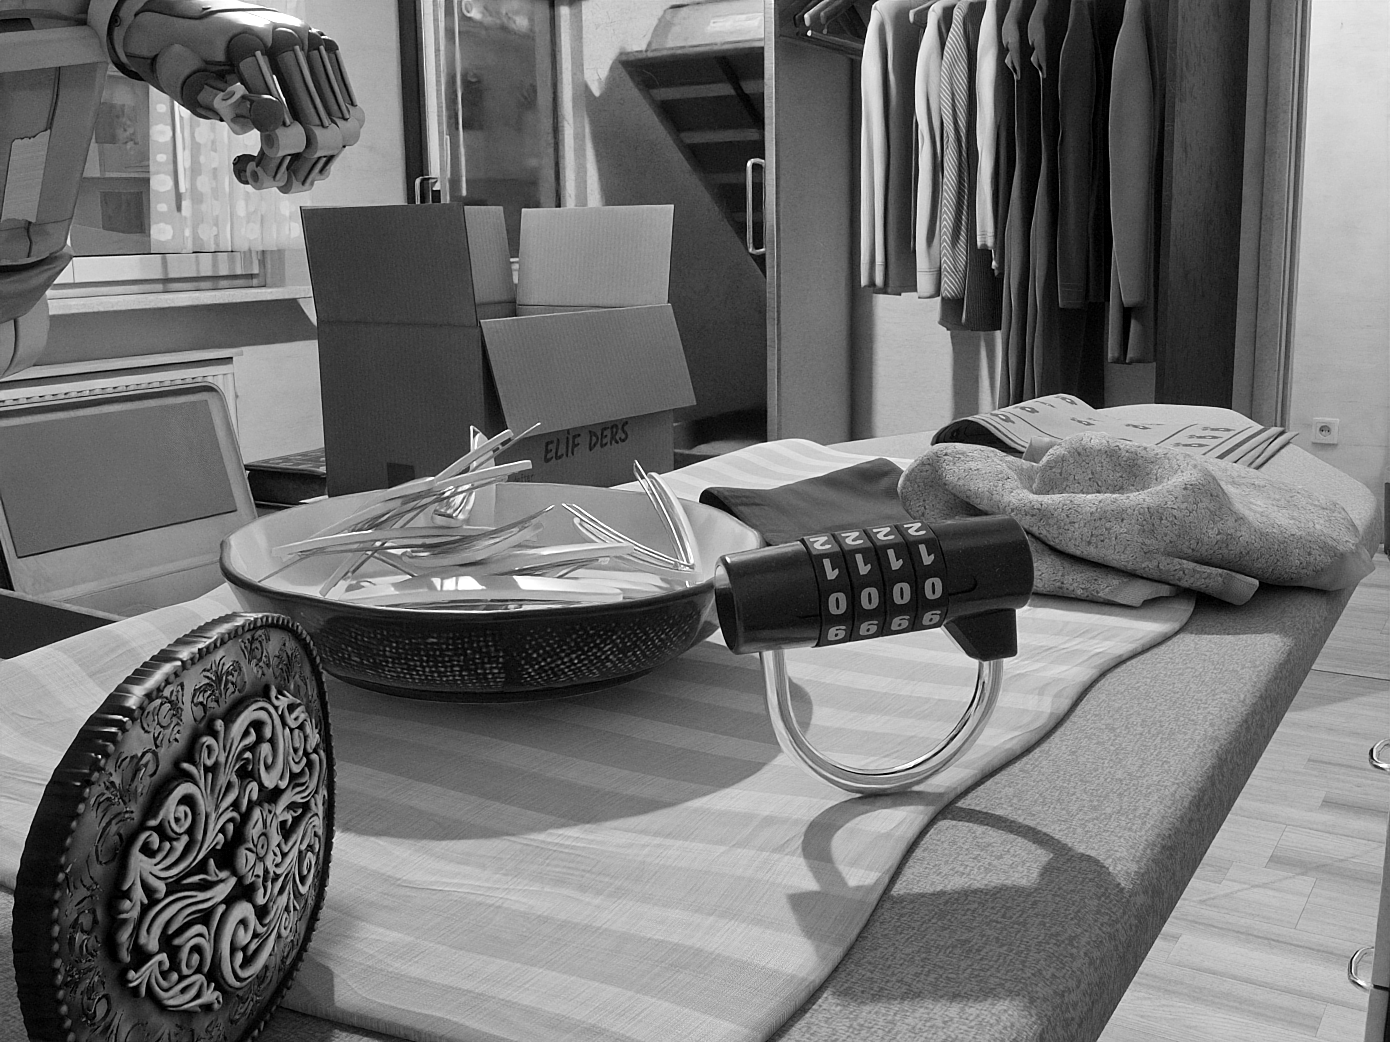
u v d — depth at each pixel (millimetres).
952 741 353
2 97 510
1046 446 631
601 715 420
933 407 3561
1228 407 3141
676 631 407
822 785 361
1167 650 476
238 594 409
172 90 443
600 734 403
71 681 452
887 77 3002
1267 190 3048
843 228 3554
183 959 221
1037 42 2751
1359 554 565
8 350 623
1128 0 2665
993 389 3465
